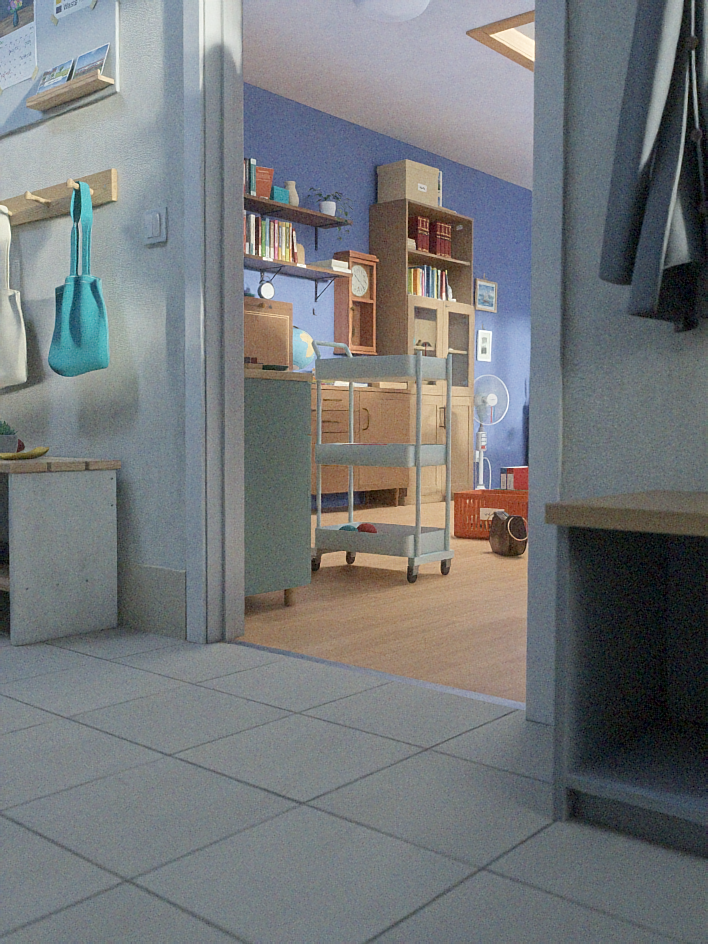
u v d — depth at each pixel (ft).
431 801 4.499
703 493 4.851
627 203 4.699
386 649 7.535
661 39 4.369
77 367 8.289
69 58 8.591
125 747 5.238
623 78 5.236
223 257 7.640
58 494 7.822
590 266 5.404
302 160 19.461
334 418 18.641
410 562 10.680
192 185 7.550
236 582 7.911
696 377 5.033
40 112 8.929
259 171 17.729
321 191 19.929
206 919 3.420
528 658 5.712
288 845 4.021
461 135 21.477
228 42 7.581
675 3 4.328
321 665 7.029
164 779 4.765
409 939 3.290
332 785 4.692
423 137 21.637
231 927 3.365
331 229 20.210
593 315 5.403
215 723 5.660
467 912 3.474
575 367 5.488
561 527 4.213
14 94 9.212
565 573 4.208
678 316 4.783
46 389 9.106
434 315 23.085
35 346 9.205
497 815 4.342
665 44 4.367
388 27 15.655
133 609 8.257
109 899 3.561
